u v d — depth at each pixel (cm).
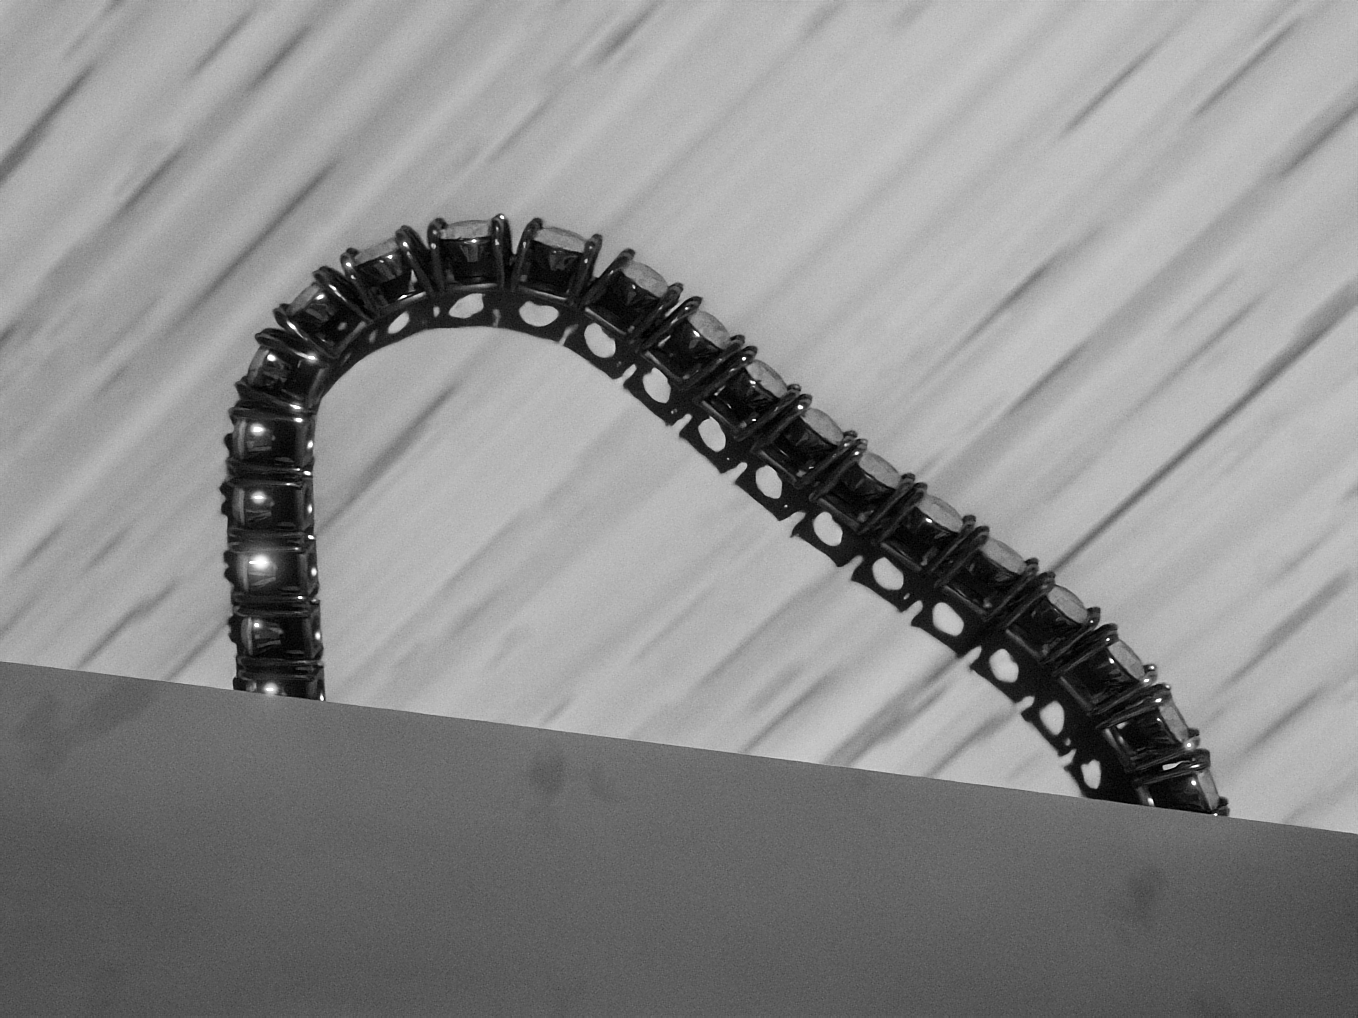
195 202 15.2
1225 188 14.7
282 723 8.6
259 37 15.0
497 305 15.2
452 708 15.9
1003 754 15.6
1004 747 15.6
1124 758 15.1
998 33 14.6
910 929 7.5
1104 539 15.2
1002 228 14.8
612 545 15.5
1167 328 14.9
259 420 15.2
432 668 15.8
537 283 15.1
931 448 15.2
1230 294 14.8
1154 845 8.5
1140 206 14.7
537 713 15.8
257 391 15.2
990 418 15.1
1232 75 14.5
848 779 8.7
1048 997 7.2
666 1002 6.8
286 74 15.0
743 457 15.3
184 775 8.0
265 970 6.7
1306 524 15.1
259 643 15.6
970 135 14.7
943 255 14.9
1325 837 8.8
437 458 15.5
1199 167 14.7
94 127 15.2
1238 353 14.9
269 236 15.3
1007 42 14.6
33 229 15.4
